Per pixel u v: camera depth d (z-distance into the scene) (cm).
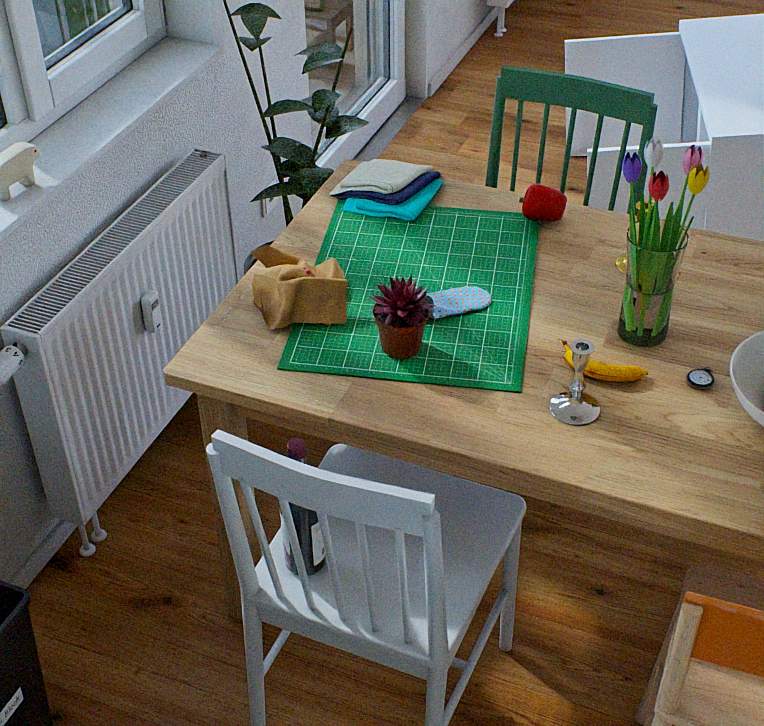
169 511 294.6
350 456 242.7
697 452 200.5
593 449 201.6
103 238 265.2
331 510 181.6
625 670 255.5
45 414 251.5
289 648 261.8
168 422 298.8
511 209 260.8
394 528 179.3
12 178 241.8
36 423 254.9
